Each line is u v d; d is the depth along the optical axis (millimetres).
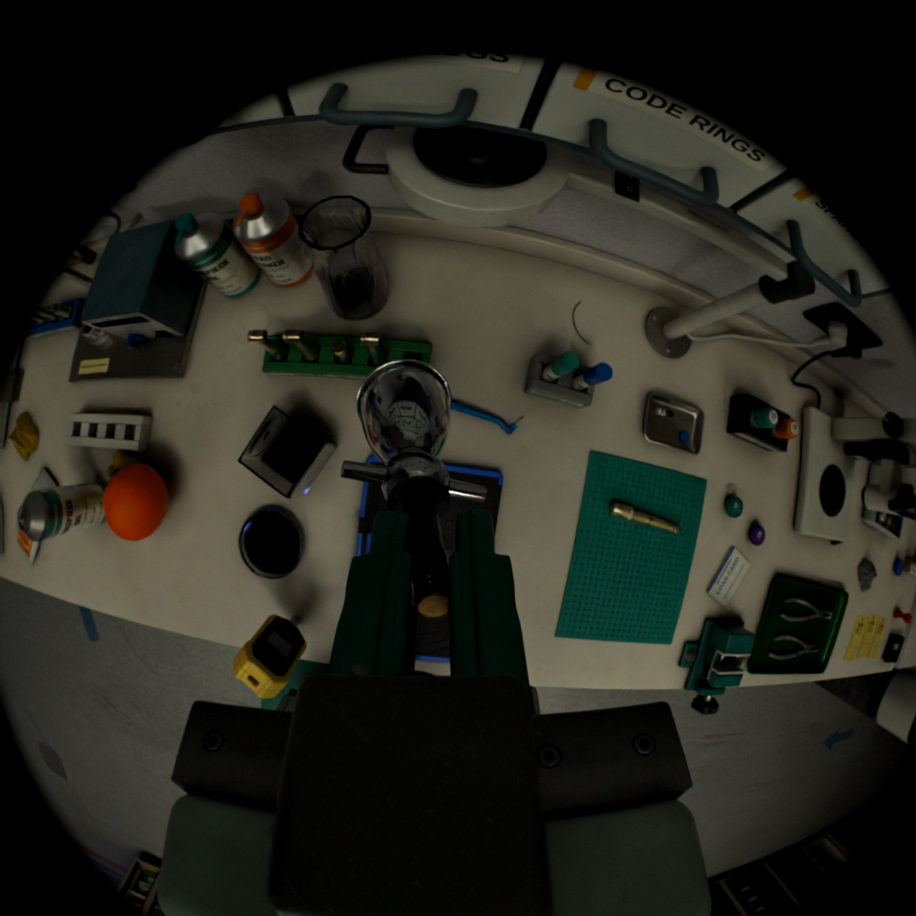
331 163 332
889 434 423
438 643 591
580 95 108
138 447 478
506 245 499
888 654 749
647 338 557
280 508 547
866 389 560
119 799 1544
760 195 136
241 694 1510
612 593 615
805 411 592
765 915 1590
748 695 1796
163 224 321
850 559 681
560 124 134
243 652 400
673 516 607
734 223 316
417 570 141
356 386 531
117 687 1443
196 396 504
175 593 548
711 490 610
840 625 688
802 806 2147
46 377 445
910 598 752
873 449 479
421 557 143
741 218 167
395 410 189
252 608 566
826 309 381
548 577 604
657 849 54
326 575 570
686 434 582
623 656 641
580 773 67
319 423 534
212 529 540
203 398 506
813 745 1995
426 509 159
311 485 547
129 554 528
